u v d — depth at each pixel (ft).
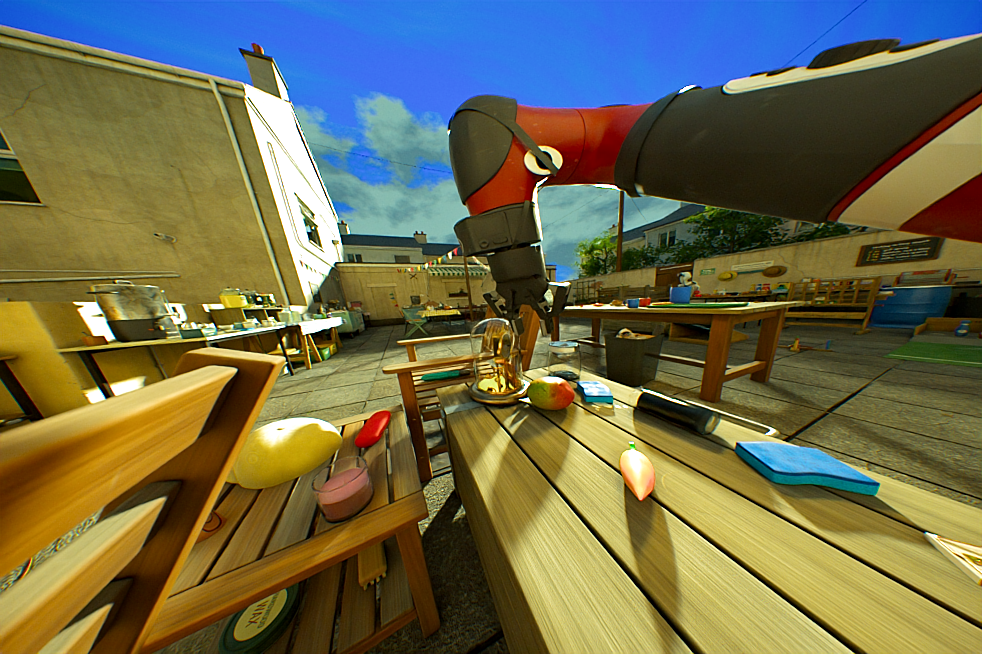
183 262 12.157
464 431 1.485
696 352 7.690
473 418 1.646
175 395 0.280
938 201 0.338
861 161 0.362
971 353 6.008
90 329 4.331
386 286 26.587
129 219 11.170
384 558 1.547
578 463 1.140
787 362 6.158
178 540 0.415
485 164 0.682
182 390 0.292
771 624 0.560
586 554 0.735
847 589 0.616
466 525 2.133
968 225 0.338
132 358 4.896
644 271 23.049
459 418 1.658
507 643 1.260
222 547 1.067
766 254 15.369
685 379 5.373
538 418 1.595
